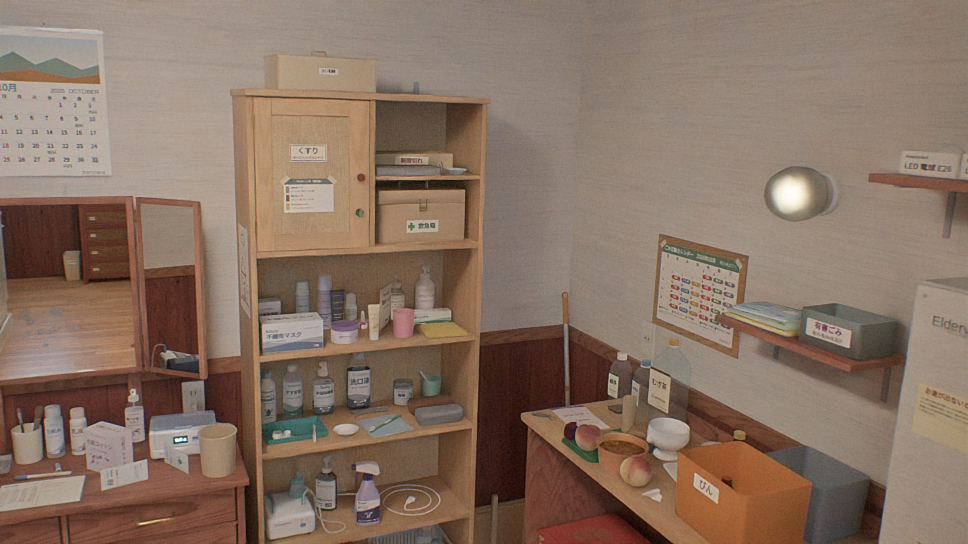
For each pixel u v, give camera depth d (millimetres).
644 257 2659
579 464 2224
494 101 2836
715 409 2345
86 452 2270
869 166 1831
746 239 2212
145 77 2348
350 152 2314
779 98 2072
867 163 1836
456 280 2738
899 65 1746
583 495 2707
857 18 1839
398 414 2735
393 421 2667
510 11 2792
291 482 2638
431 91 2730
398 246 2436
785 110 2055
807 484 1767
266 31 2465
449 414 2660
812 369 2020
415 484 2938
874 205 1825
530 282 3053
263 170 2220
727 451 1965
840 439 1951
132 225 2351
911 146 1730
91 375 2388
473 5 2730
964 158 1486
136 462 2202
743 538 1707
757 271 2180
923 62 1693
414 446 2955
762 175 2142
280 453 2411
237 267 2574
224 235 2536
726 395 2323
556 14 2869
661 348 2601
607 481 2096
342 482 2860
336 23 2549
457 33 2727
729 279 2273
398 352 2849
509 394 3107
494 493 3173
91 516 2119
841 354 1746
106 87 2311
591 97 2907
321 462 2810
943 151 1533
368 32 2598
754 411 2220
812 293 2006
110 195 2373
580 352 3066
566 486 2668
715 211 2323
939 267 1686
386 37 2626
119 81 2322
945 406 1419
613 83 2771
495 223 2937
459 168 2573
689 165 2419
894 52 1756
